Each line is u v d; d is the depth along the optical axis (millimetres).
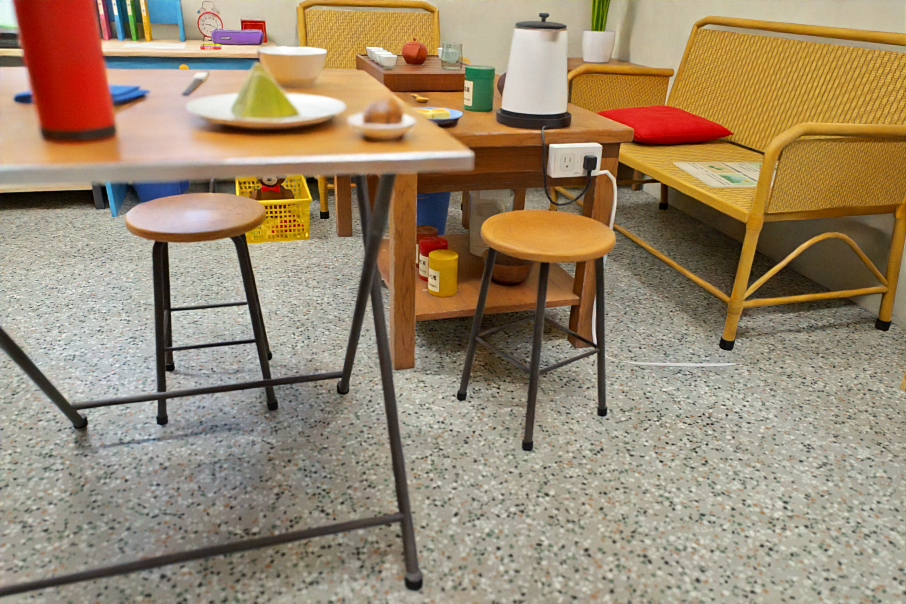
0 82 1107
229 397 1634
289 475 1390
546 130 1597
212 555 1082
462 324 2017
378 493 1351
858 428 1615
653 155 2335
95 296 2098
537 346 1417
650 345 1943
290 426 1539
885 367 1880
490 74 1749
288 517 1285
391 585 1151
